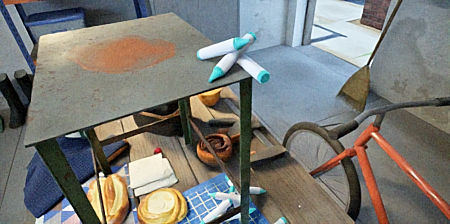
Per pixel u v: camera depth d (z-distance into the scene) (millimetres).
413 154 1759
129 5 2398
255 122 865
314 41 3417
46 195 667
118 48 440
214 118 934
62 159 283
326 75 2677
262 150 792
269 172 722
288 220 607
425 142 1846
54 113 293
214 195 630
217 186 687
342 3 4835
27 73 2326
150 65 384
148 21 557
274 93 2439
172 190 644
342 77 2631
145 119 831
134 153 802
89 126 273
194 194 669
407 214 1411
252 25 3060
